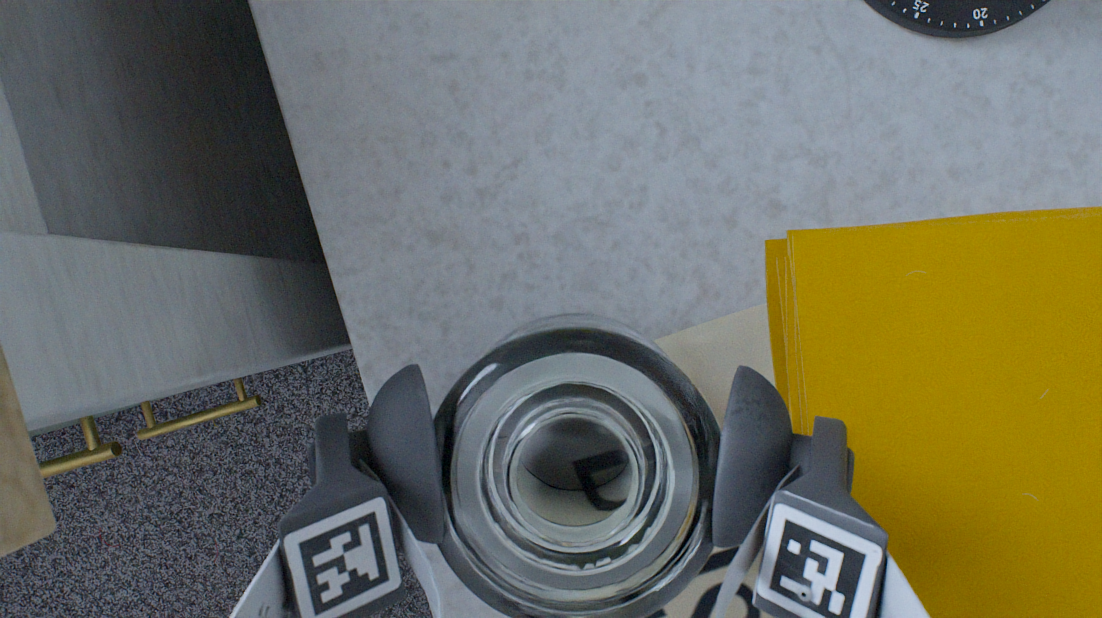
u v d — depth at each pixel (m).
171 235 0.290
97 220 0.246
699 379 0.229
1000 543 0.197
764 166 0.227
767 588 0.127
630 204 0.229
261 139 0.417
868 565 0.115
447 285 0.233
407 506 0.144
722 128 0.228
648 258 0.230
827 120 0.226
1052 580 0.197
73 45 0.262
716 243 0.229
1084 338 0.196
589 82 0.229
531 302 0.232
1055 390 0.196
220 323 0.217
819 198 0.227
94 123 0.260
